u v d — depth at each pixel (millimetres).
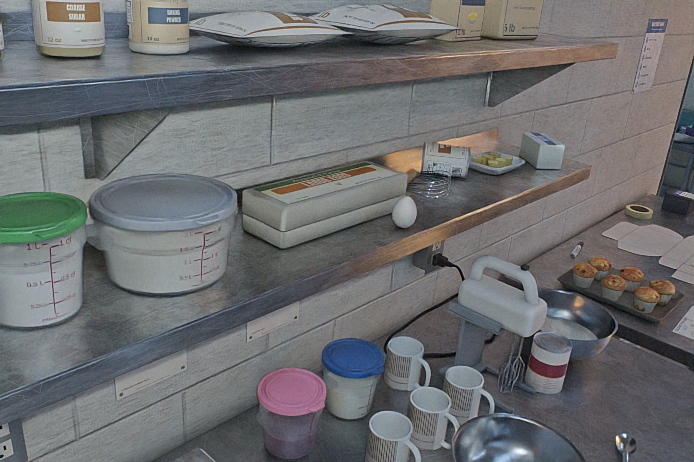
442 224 1122
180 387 1163
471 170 1445
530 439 1200
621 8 2086
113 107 601
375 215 1113
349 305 1476
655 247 2334
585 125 2170
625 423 1354
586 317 1668
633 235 2433
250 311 830
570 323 1673
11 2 756
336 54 861
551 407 1389
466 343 1425
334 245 998
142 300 797
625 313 1841
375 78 866
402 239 1042
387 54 903
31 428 960
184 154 1009
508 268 1326
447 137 1556
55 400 655
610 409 1396
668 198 2738
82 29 657
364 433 1269
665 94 2716
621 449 1270
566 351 1394
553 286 1974
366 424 1294
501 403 1371
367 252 983
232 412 1292
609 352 1617
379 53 907
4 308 704
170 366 1126
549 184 1411
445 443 1234
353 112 1273
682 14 2557
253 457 1184
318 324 1411
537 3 1300
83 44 663
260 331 1273
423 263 1599
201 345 1168
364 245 1007
